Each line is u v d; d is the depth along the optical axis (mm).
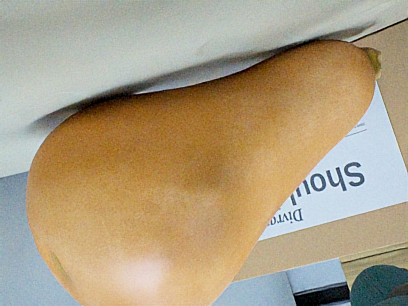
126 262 216
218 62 244
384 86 303
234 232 230
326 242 327
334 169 319
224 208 226
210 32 190
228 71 275
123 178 216
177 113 231
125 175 216
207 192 222
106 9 136
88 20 139
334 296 608
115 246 215
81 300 241
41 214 225
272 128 241
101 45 163
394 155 304
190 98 239
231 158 231
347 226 320
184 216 218
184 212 218
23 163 357
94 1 128
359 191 315
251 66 262
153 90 259
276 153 241
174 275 220
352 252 321
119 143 220
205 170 224
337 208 321
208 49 214
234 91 244
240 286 555
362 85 261
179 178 219
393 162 305
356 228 318
